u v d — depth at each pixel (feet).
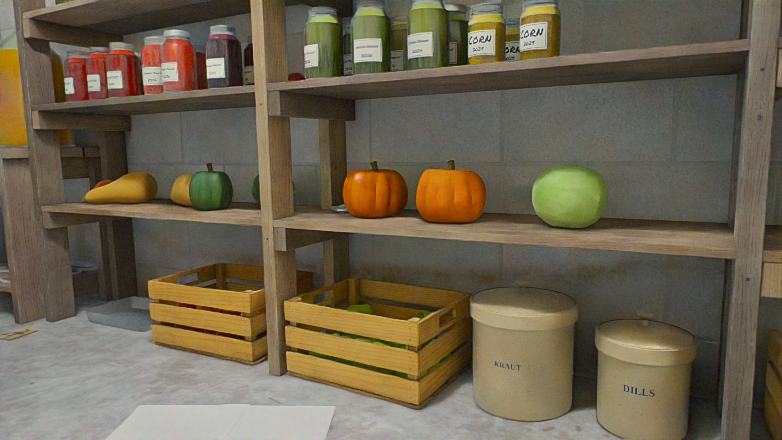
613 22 4.208
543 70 3.496
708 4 3.899
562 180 3.718
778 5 2.784
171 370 4.955
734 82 3.884
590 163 4.425
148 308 6.818
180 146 6.672
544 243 3.517
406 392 4.125
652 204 4.238
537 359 3.845
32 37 5.978
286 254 4.771
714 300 4.113
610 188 4.370
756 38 2.845
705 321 4.159
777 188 3.846
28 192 6.360
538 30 3.530
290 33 5.687
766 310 3.961
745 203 2.959
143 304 6.858
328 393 4.435
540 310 3.854
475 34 3.754
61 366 5.092
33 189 6.252
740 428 3.105
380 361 4.218
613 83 4.262
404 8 5.030
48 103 6.258
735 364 3.077
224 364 5.074
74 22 6.157
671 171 4.147
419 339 4.043
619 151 4.302
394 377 4.167
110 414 4.140
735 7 3.826
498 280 4.909
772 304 3.938
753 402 4.072
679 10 3.989
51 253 6.369
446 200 4.055
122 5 5.481
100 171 7.113
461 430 3.820
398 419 3.990
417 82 4.023
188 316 5.289
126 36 6.896
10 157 6.116
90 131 7.481
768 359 3.998
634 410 3.597
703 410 4.048
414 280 5.334
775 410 3.552
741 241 2.990
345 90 4.487
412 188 5.217
